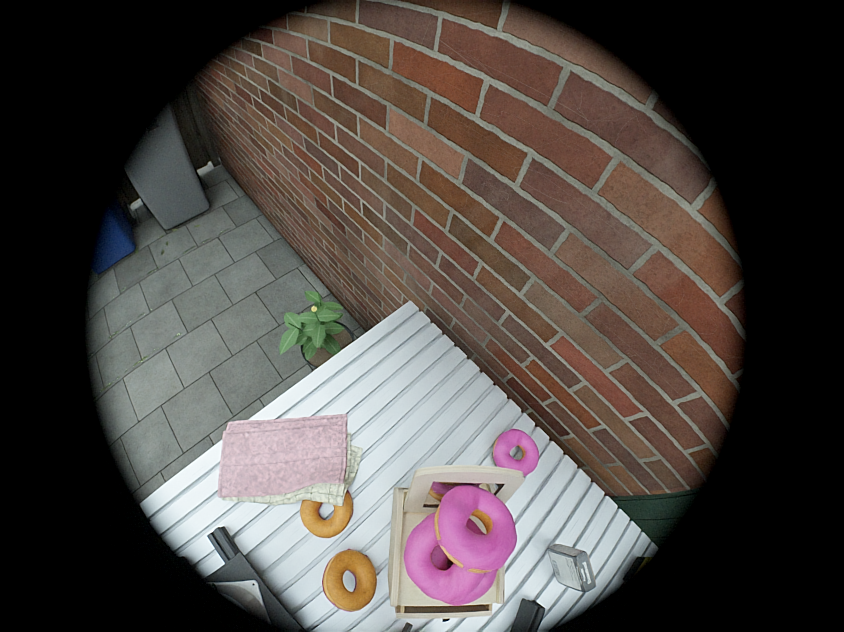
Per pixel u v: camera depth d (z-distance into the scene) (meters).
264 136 1.171
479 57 0.371
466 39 0.366
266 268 1.821
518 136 0.406
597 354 0.521
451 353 0.738
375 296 1.231
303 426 0.602
